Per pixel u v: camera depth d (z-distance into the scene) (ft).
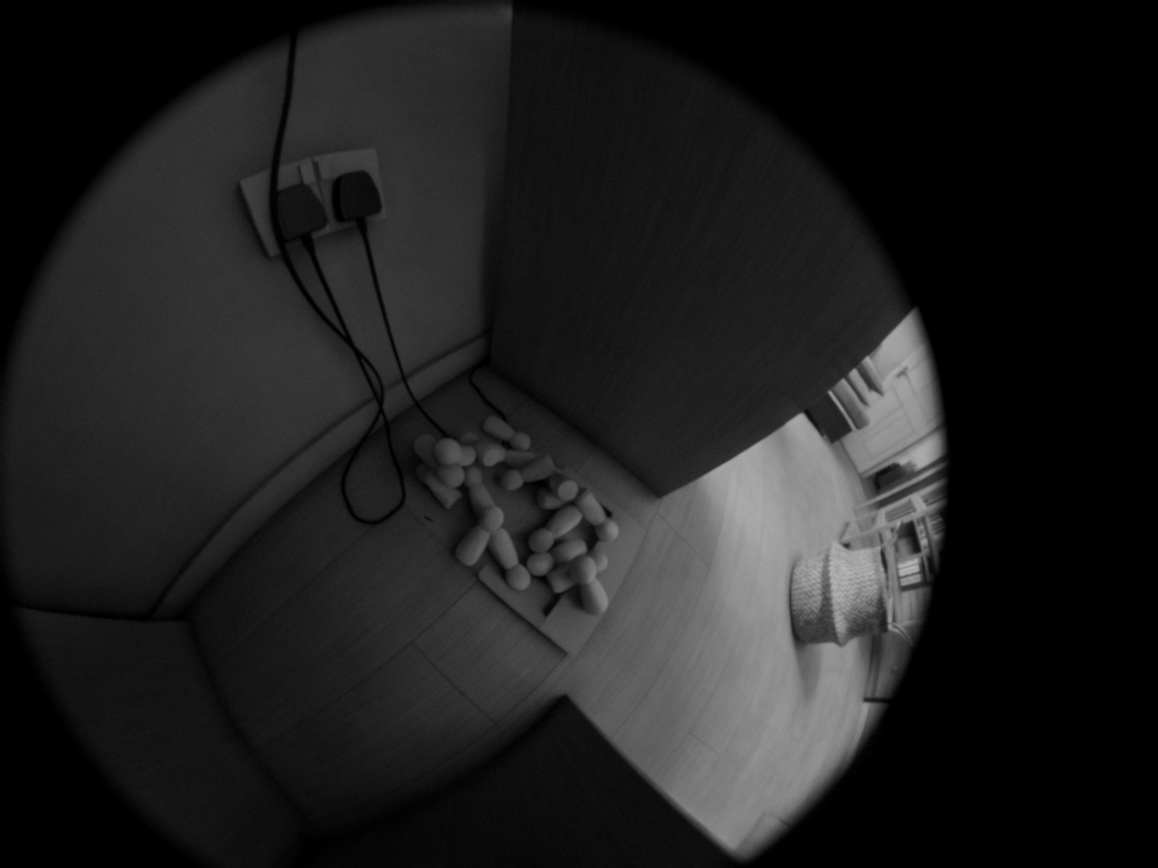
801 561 0.767
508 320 1.275
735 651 0.700
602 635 0.911
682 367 0.698
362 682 0.818
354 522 1.203
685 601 0.932
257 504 1.060
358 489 1.295
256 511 1.079
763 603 0.794
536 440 1.443
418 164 0.447
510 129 0.331
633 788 0.187
